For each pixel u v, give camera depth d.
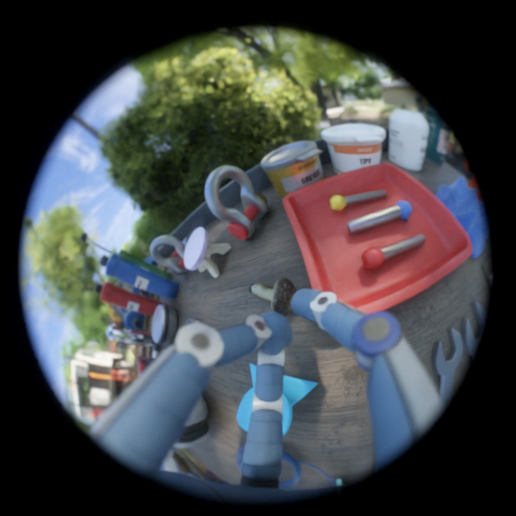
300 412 0.062
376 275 0.081
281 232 0.172
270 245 0.173
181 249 0.232
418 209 0.057
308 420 0.053
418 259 0.054
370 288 0.081
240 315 0.150
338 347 0.079
